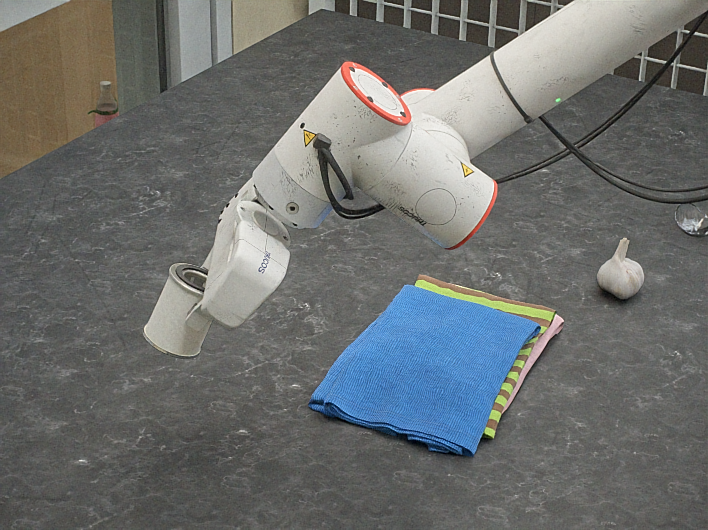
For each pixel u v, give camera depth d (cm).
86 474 151.4
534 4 292.2
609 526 145.6
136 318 177.8
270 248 135.5
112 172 212.2
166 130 225.0
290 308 180.4
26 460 153.2
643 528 145.4
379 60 251.2
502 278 187.7
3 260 189.5
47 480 150.4
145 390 164.7
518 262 191.3
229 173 212.5
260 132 225.0
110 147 219.5
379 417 158.9
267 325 177.0
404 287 175.4
